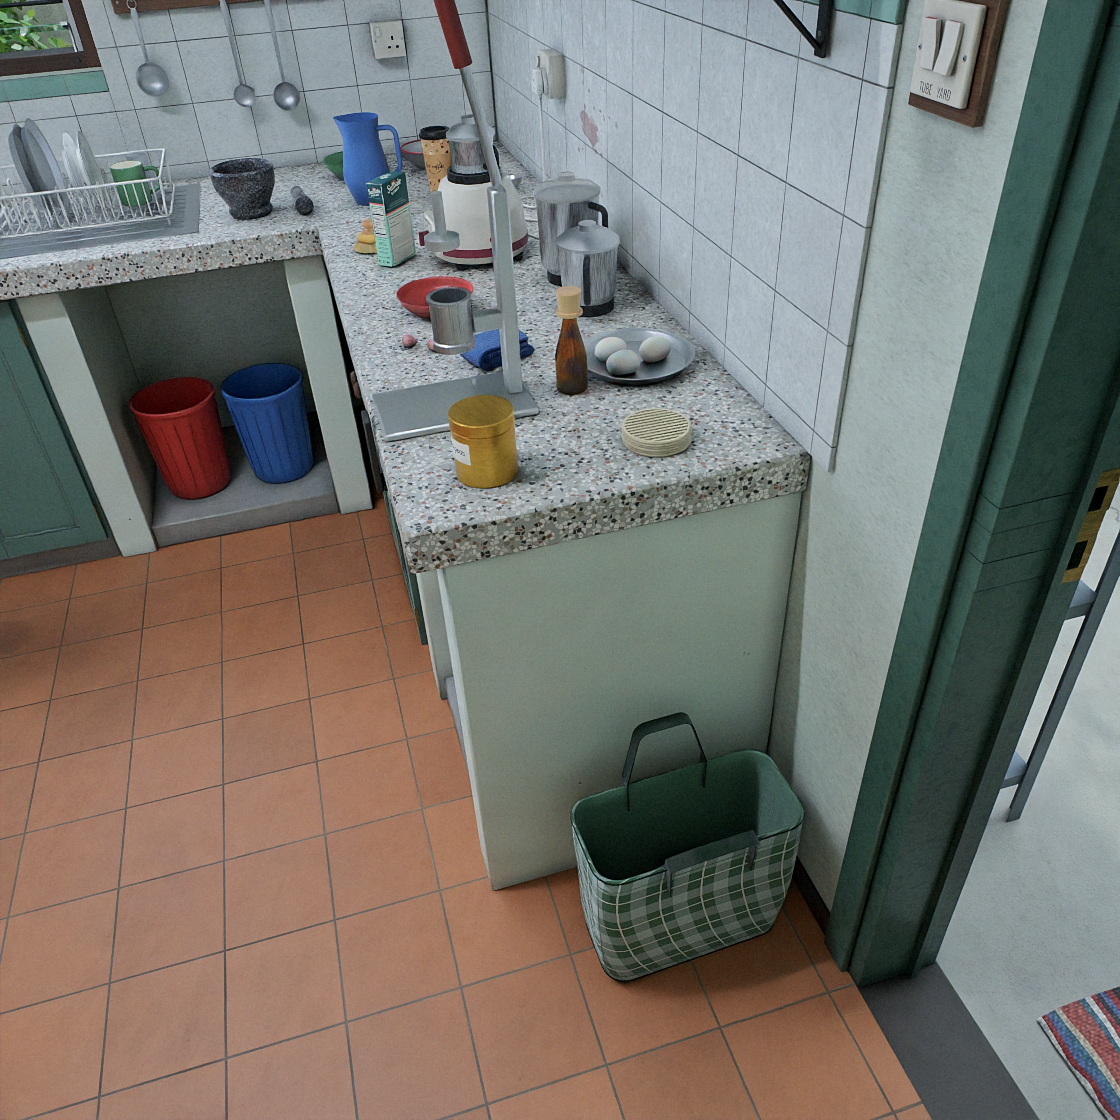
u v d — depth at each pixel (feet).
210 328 9.622
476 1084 4.953
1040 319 2.892
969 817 4.398
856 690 4.542
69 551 8.691
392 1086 4.965
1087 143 2.590
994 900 5.650
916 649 3.869
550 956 5.499
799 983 5.302
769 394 4.714
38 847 6.279
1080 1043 4.959
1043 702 6.879
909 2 3.165
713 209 4.893
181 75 8.254
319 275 7.825
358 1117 4.852
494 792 5.297
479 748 5.049
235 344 9.789
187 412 8.513
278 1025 5.251
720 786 5.443
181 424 8.564
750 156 4.391
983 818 4.524
